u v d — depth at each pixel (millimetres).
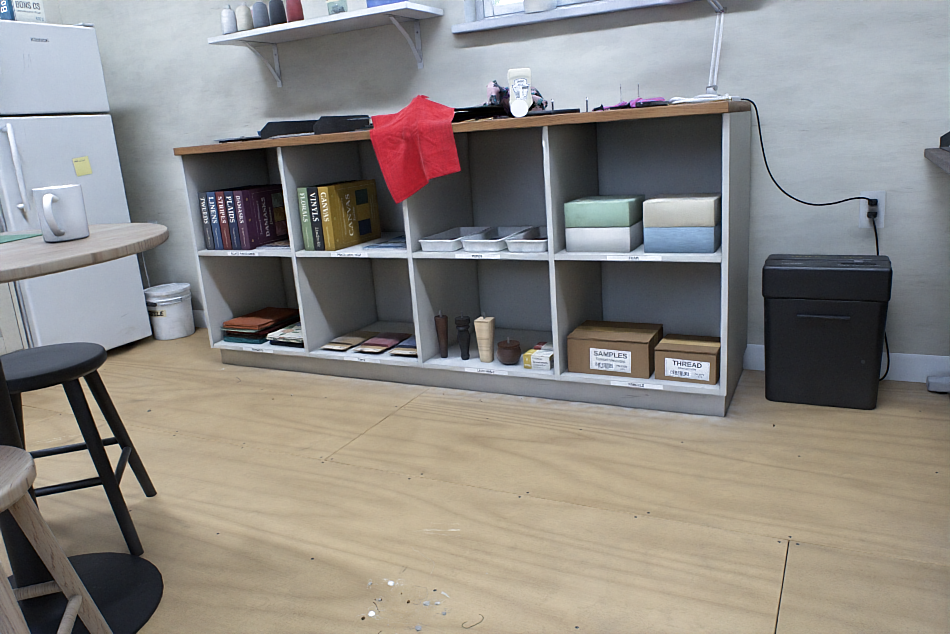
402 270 3023
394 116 2367
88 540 1698
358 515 1725
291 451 2115
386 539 1613
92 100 3101
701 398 2135
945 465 1731
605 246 2146
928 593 1286
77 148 3052
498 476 1866
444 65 2718
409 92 2814
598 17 2419
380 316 3137
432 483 1856
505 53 2599
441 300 2612
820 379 2114
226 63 3187
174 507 1830
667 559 1458
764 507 1618
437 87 2755
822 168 2232
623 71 2429
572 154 2292
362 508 1757
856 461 1790
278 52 3046
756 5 2197
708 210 1984
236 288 3077
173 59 3323
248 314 3080
